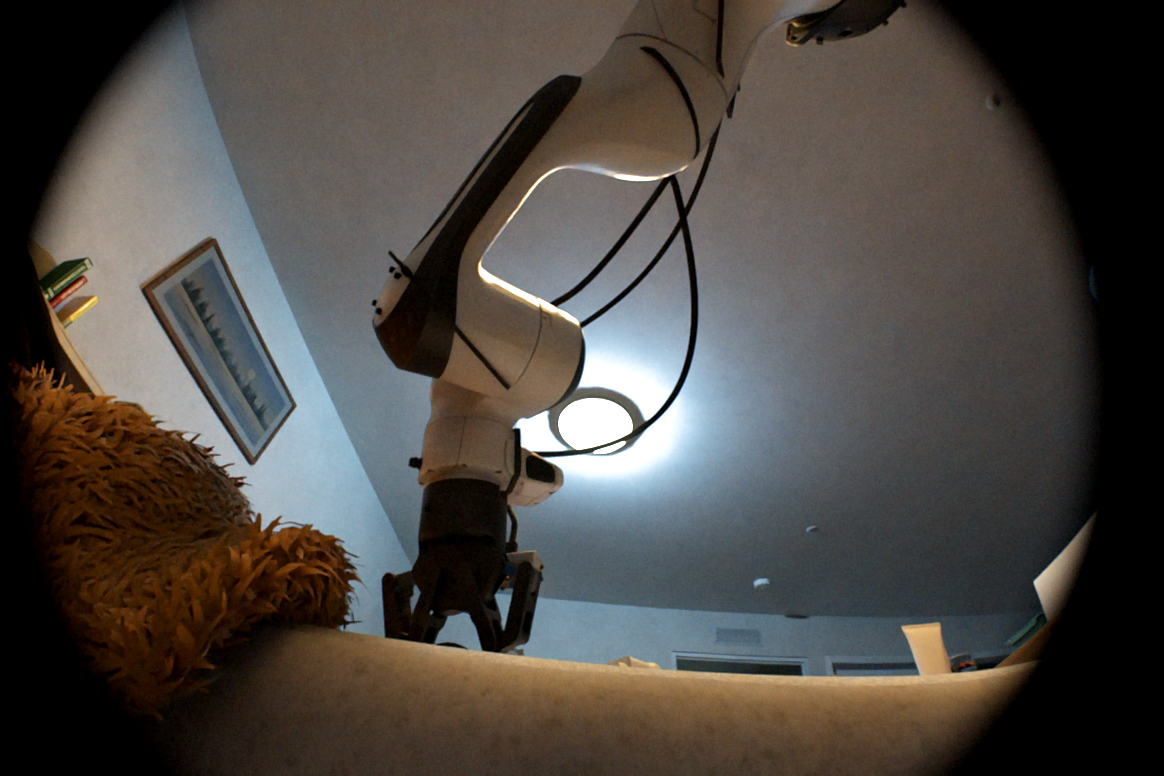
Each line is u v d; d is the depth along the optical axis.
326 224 2.087
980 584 3.378
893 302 1.994
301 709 0.147
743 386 2.402
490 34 1.542
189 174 1.719
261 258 2.186
